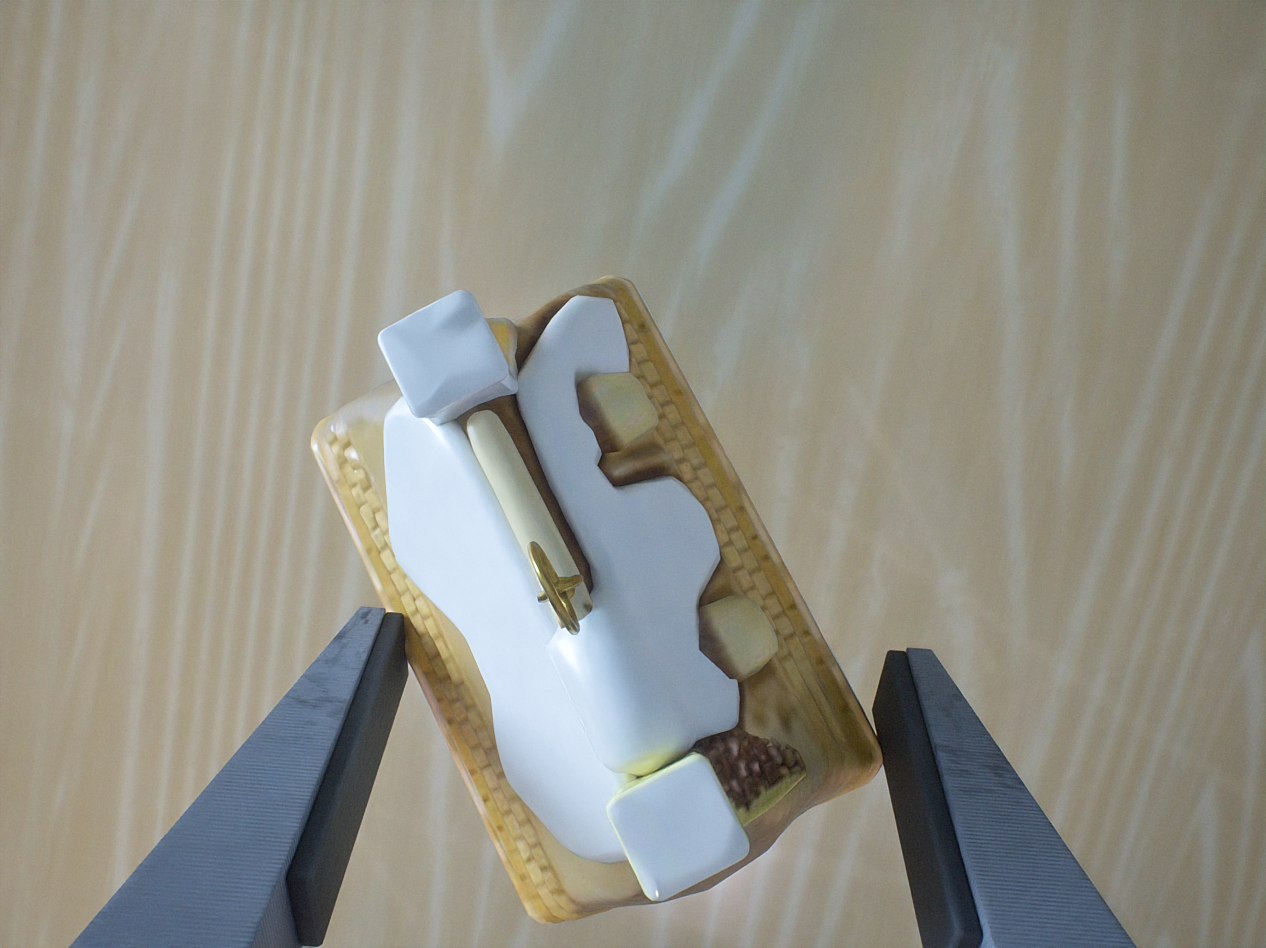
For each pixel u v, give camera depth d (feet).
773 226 0.684
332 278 0.717
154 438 0.744
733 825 0.257
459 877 0.764
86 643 0.769
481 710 0.329
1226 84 0.647
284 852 0.260
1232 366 0.668
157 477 0.747
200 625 0.759
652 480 0.324
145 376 0.739
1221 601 0.687
